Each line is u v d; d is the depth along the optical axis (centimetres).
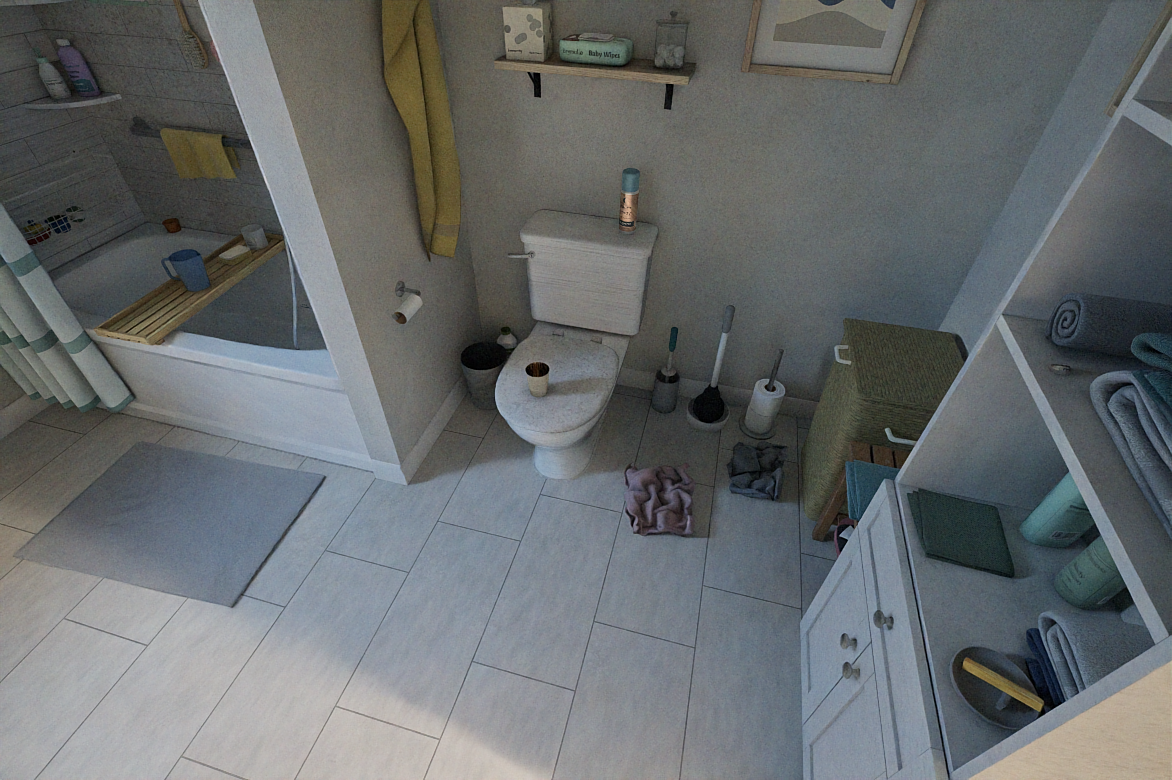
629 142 180.2
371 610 168.0
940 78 148.7
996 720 80.6
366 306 161.2
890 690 96.6
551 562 181.2
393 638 161.8
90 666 154.3
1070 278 80.6
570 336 206.4
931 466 109.3
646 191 189.2
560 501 199.4
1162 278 77.5
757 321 210.7
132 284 246.4
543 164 192.3
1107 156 70.2
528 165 193.9
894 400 152.3
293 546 183.8
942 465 108.5
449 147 163.6
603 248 182.0
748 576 178.7
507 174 198.0
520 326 242.0
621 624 166.2
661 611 169.5
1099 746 59.7
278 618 165.6
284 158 128.1
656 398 230.6
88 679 151.7
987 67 144.7
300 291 249.8
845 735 113.2
